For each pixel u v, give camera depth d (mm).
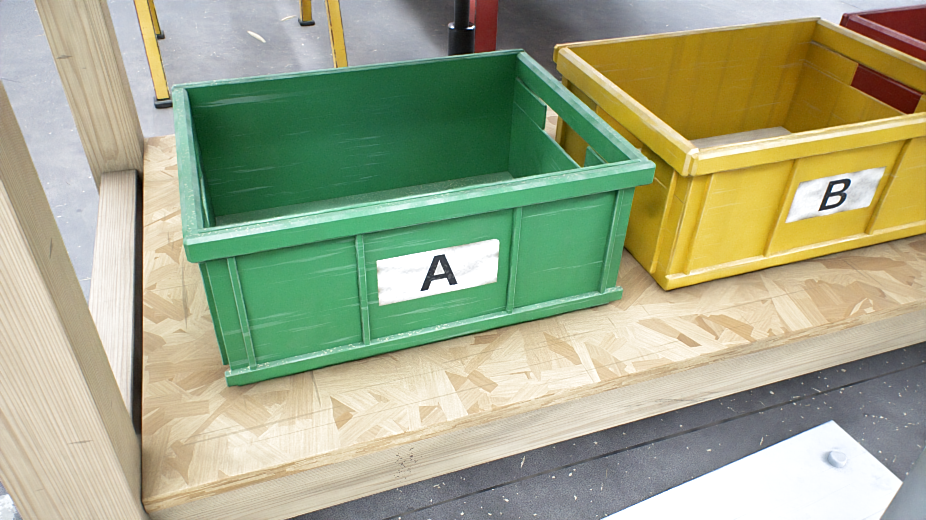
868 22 957
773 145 665
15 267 385
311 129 806
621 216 665
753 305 739
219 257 532
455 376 647
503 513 807
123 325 718
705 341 693
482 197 583
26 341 413
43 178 1369
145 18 1571
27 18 2086
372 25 2126
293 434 590
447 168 898
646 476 852
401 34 2070
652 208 743
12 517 789
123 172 960
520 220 617
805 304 743
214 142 777
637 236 781
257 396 622
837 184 743
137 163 967
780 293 757
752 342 695
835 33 939
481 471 852
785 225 754
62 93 1680
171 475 555
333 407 614
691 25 2196
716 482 833
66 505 496
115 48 898
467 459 662
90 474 487
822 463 860
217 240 523
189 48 1935
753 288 762
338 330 628
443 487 832
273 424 598
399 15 2206
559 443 888
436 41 2031
